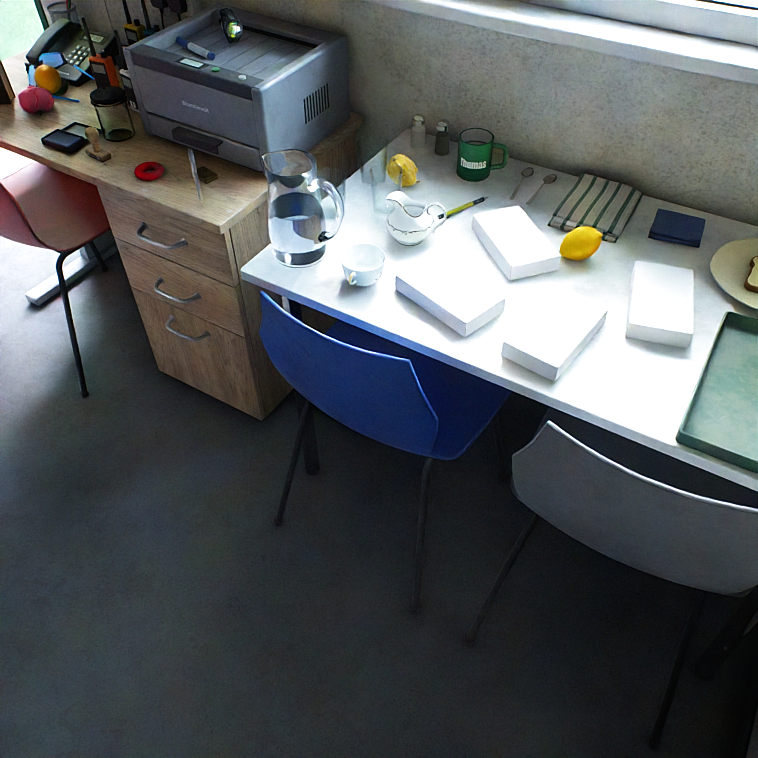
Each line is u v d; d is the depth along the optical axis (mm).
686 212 1617
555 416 1544
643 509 1092
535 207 1637
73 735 1559
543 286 1443
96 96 1777
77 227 2065
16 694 1619
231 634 1706
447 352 1315
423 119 1757
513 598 1764
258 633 1707
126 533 1896
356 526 1905
